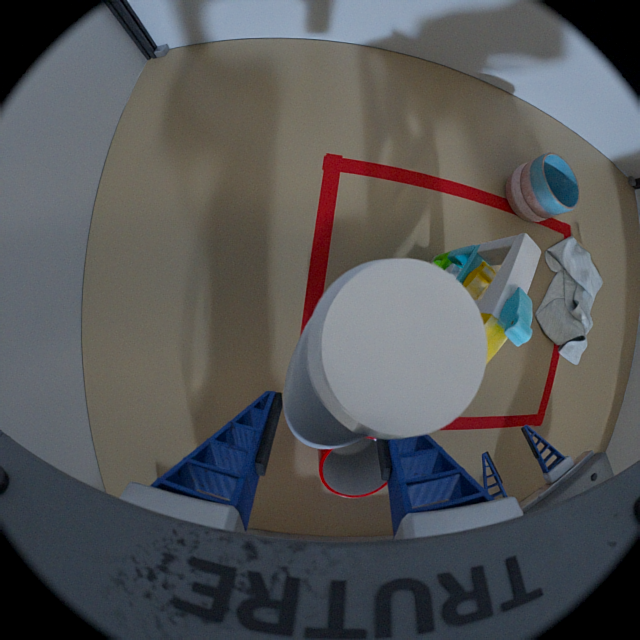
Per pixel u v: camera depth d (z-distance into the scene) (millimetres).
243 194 340
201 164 332
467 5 172
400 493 56
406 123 337
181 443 369
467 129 340
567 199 278
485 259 240
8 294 189
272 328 358
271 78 322
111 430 364
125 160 324
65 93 174
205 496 52
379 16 244
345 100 330
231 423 79
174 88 314
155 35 253
